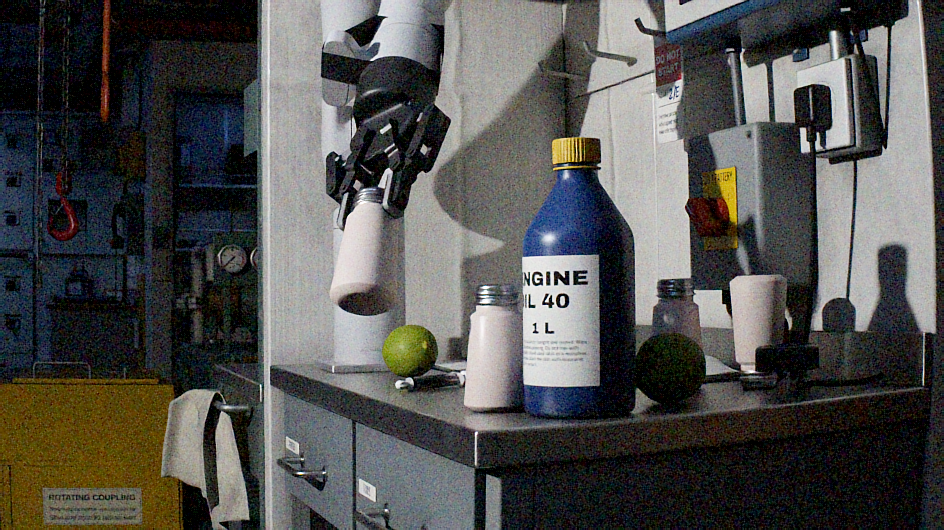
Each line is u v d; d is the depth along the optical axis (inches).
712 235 49.45
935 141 41.23
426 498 41.58
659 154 61.80
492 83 72.26
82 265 279.47
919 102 41.80
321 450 56.81
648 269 62.51
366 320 61.60
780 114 51.08
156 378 134.92
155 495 124.83
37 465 122.36
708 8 48.40
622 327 38.34
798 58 49.53
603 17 68.49
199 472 78.78
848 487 38.90
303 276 68.26
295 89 69.47
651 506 37.08
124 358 248.22
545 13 73.62
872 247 44.34
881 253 43.75
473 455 35.97
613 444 36.86
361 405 48.37
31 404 128.15
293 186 68.76
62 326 246.10
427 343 55.49
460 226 70.73
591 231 38.43
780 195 47.77
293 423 62.93
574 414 37.74
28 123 279.78
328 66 47.63
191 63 230.02
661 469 37.31
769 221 47.50
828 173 47.47
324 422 56.36
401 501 44.38
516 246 71.37
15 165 277.91
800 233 47.79
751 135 48.16
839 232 46.55
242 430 76.05
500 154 71.83
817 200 48.16
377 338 61.51
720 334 54.35
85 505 122.93
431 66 47.08
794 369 40.54
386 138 44.55
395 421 43.83
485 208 71.21
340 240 62.83
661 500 37.19
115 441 126.43
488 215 71.20
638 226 63.80
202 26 217.06
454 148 71.22
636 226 64.02
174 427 79.82
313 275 68.40
